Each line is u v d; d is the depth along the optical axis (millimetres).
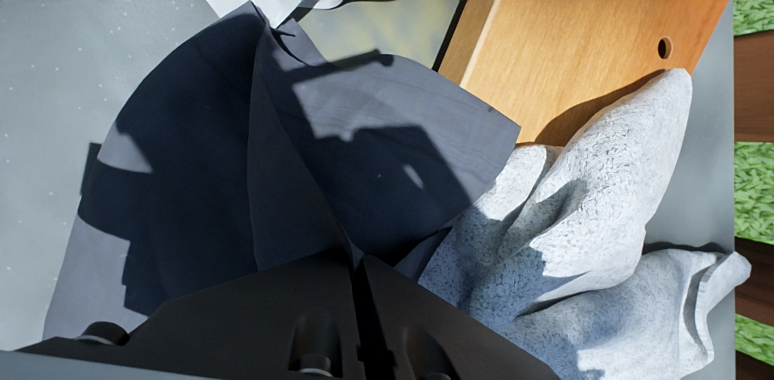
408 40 192
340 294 81
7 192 144
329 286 84
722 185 298
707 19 205
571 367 233
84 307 136
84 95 149
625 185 134
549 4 168
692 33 202
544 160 161
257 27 137
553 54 172
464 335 76
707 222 298
